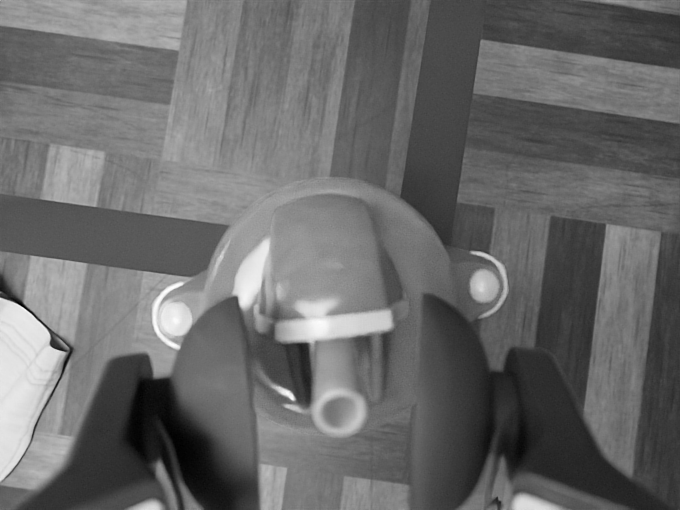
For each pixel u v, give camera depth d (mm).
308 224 93
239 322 71
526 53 245
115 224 239
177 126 242
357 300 85
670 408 238
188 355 71
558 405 62
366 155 242
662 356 239
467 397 66
